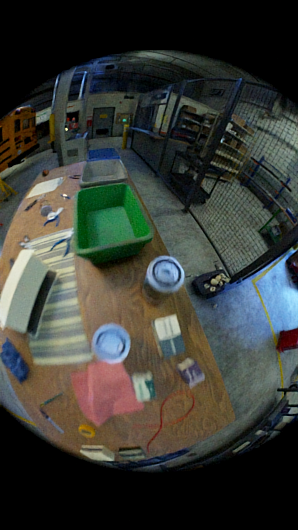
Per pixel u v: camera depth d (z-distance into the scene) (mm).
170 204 2093
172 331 352
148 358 342
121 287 444
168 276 335
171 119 1396
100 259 440
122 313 401
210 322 1243
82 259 462
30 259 279
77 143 1315
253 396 728
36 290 299
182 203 2188
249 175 3749
